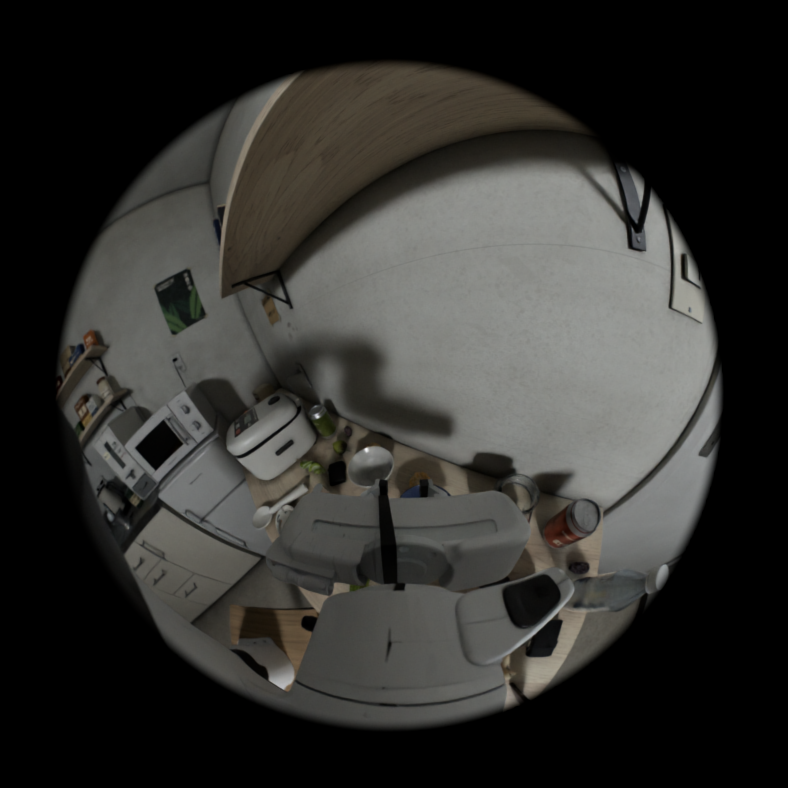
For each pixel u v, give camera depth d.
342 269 0.274
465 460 0.380
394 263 0.217
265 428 0.426
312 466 0.467
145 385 0.427
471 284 0.177
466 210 0.122
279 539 0.096
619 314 0.077
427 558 0.081
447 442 0.383
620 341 0.087
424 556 0.081
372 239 0.207
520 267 0.130
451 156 0.079
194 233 0.405
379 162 0.098
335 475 0.446
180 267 0.436
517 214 0.095
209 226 0.460
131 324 0.279
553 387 0.176
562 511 0.169
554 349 0.153
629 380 0.092
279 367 0.938
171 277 0.413
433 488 0.168
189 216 0.311
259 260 0.262
